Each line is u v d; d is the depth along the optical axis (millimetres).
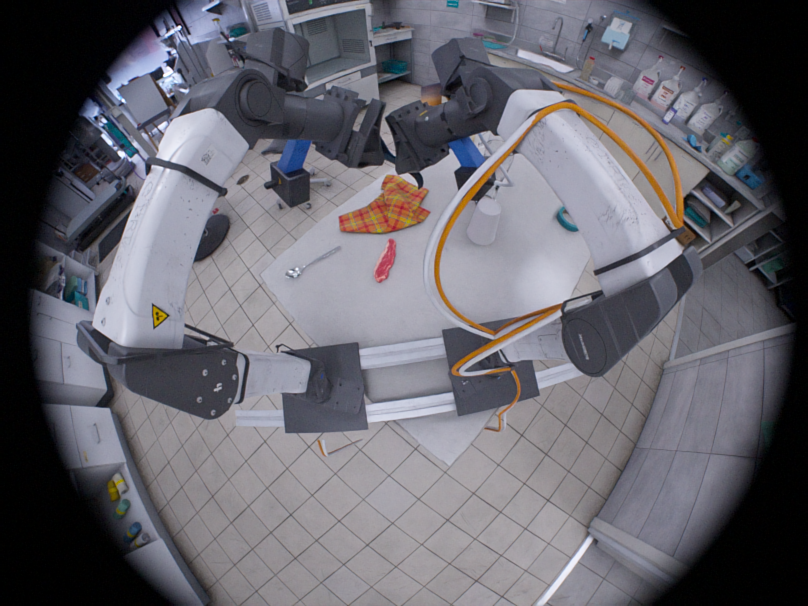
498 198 817
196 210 145
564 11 1209
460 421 549
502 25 1625
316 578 873
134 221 110
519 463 1158
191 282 1633
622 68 1278
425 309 658
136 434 1124
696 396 888
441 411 522
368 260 717
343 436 1238
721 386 759
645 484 847
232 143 149
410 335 632
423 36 2207
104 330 99
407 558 949
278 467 1147
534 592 813
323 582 865
